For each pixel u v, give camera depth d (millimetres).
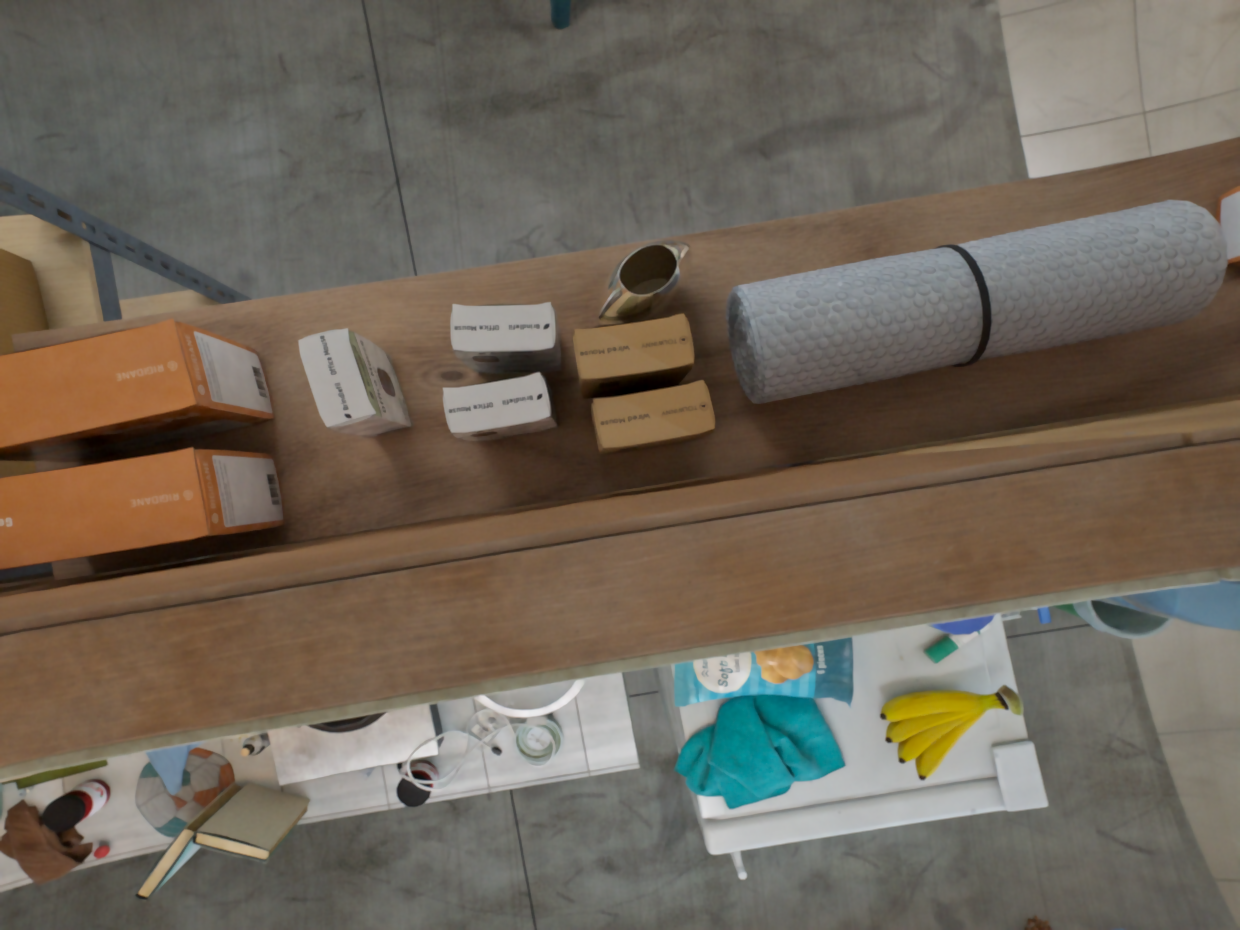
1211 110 2429
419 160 2421
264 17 2438
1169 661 2362
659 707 2354
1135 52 2436
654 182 2420
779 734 1124
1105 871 2338
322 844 2337
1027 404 686
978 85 2433
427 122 2426
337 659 281
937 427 685
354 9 2440
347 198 2416
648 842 2338
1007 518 283
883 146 2425
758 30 2439
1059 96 2432
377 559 284
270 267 2407
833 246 692
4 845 1541
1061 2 2444
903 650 1173
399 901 2330
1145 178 694
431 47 2436
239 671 280
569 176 2420
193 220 2413
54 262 872
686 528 283
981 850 2339
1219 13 2440
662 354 551
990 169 2422
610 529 285
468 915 2329
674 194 2418
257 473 638
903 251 692
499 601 281
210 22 2437
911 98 2431
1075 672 2360
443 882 2333
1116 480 284
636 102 2430
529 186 2419
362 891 2331
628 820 2341
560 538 284
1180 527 283
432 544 324
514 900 2331
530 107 2428
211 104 2427
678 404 550
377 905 2330
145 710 280
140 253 983
